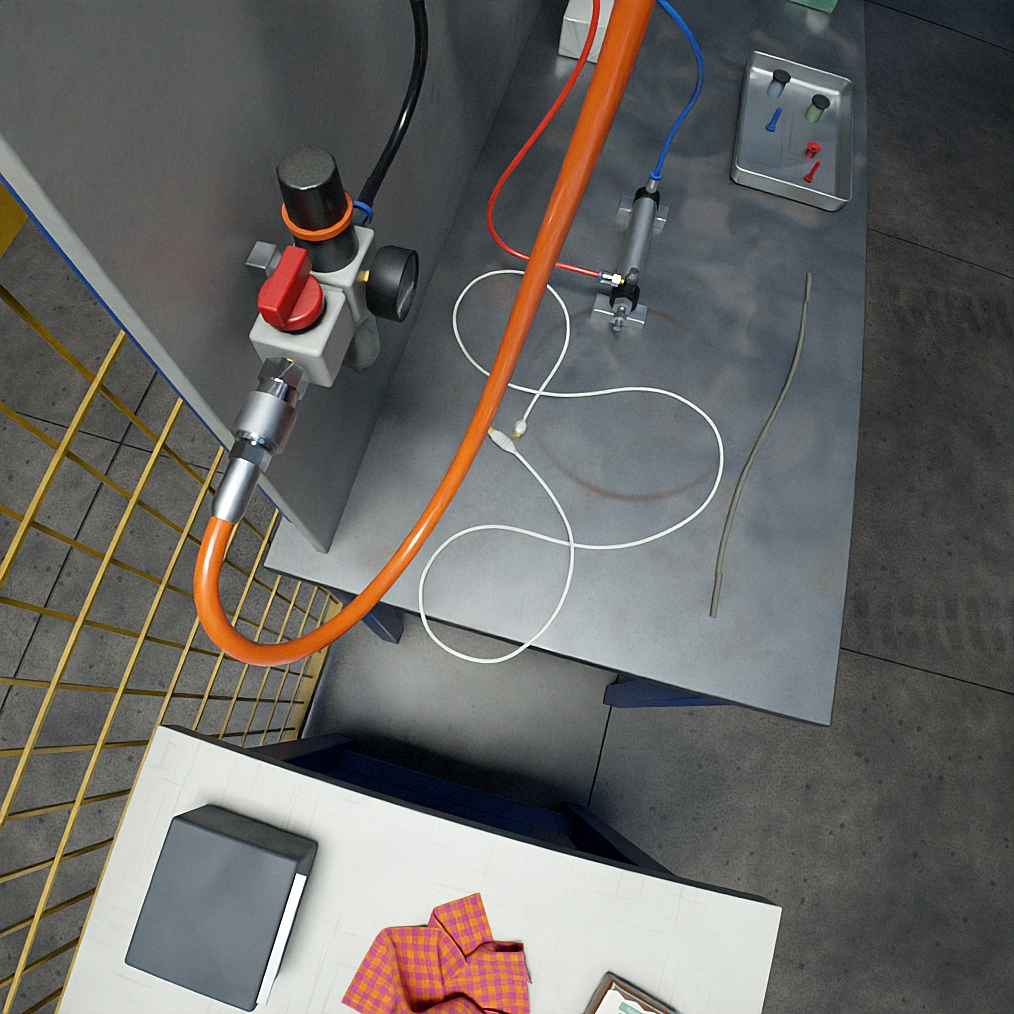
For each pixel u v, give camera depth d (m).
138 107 0.206
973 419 1.611
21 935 1.150
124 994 0.489
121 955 0.499
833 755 1.325
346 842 0.539
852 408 0.696
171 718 1.307
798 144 0.824
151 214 0.232
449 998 0.493
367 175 0.441
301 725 1.175
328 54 0.328
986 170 1.933
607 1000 0.484
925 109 2.015
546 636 0.604
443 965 0.504
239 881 0.460
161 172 0.230
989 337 1.703
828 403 0.696
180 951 0.442
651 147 0.813
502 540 0.633
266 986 0.437
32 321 0.332
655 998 0.504
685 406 0.688
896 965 1.184
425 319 0.712
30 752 0.416
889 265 1.768
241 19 0.244
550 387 0.690
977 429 1.601
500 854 0.540
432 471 0.654
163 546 1.427
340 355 0.342
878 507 1.517
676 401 0.690
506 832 0.571
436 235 0.694
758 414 0.688
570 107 0.832
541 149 0.804
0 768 1.254
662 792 1.294
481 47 0.640
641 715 1.344
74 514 1.444
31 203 0.184
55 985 1.123
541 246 0.267
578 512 0.645
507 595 0.615
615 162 0.801
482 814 1.109
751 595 0.623
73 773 1.261
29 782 1.249
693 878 1.240
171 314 0.265
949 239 1.817
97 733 1.290
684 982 0.509
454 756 1.306
